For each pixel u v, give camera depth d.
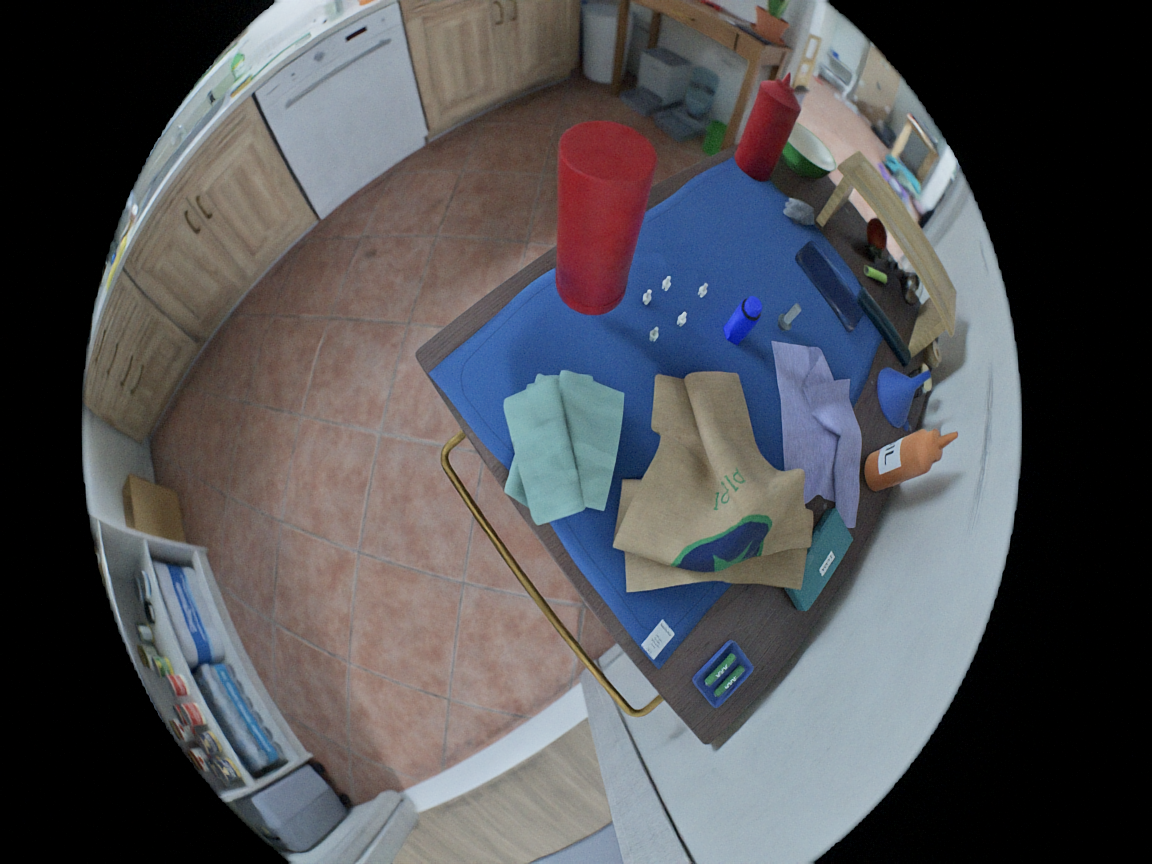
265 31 0.569
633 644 0.403
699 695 0.383
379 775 0.943
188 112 0.531
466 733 1.012
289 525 1.165
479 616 1.112
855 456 0.438
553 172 1.518
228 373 1.311
